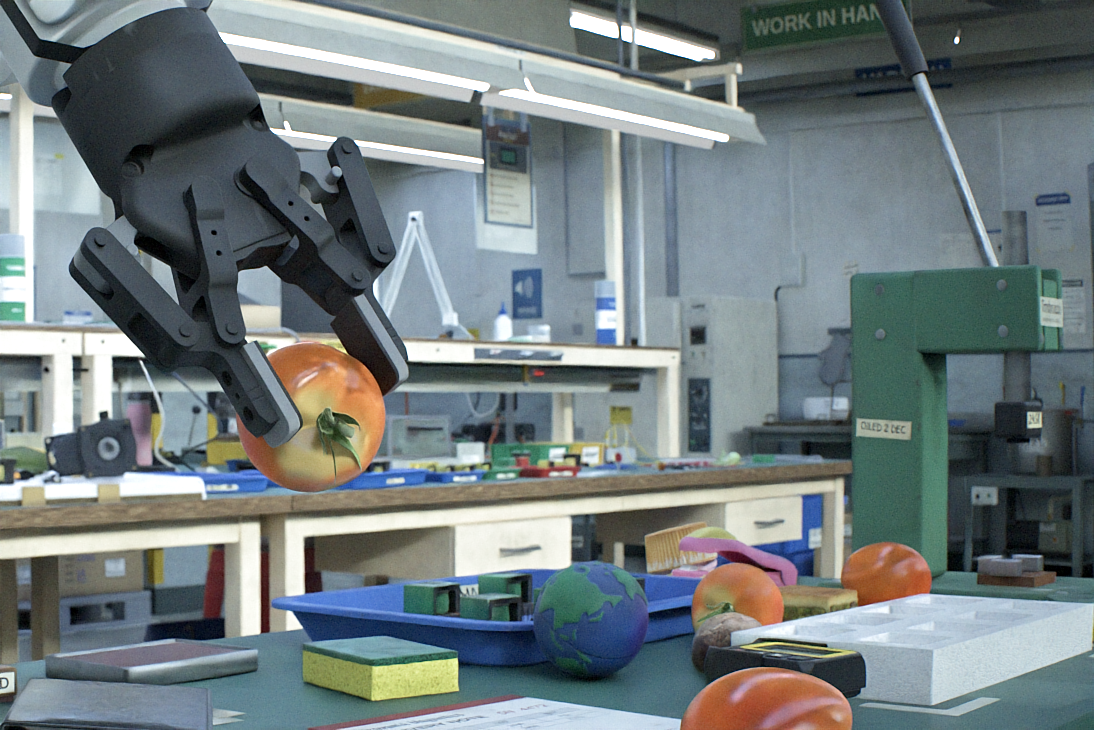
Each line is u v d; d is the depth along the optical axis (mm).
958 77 8702
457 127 5799
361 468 704
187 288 706
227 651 1077
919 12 9042
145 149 695
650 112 4880
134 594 7512
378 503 3624
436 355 4746
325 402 694
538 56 5407
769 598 1069
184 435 7986
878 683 911
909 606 1082
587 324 9806
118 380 4240
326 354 697
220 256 682
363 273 707
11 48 712
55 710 859
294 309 4921
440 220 11700
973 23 7500
